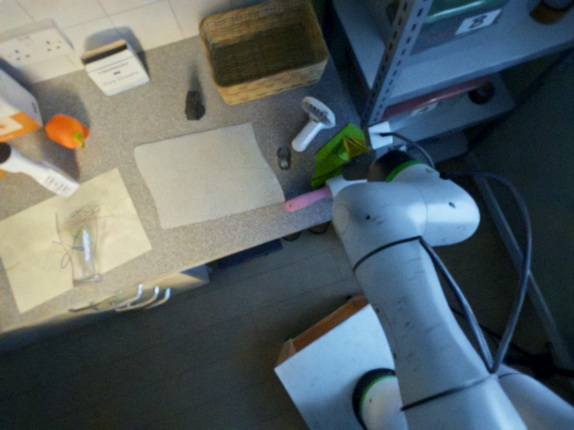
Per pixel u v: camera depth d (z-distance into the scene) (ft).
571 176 4.561
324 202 3.343
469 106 4.908
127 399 5.712
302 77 3.393
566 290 5.276
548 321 5.789
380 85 3.148
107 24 3.270
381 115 3.662
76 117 3.525
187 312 5.996
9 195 3.356
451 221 1.947
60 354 5.855
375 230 1.736
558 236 5.089
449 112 4.889
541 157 4.925
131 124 3.509
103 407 5.687
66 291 3.170
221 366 5.817
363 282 1.745
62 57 3.435
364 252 1.735
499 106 4.908
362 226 1.771
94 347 5.878
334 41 4.559
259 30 3.628
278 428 5.624
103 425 5.632
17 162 2.692
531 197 5.347
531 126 4.917
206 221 3.304
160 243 3.261
